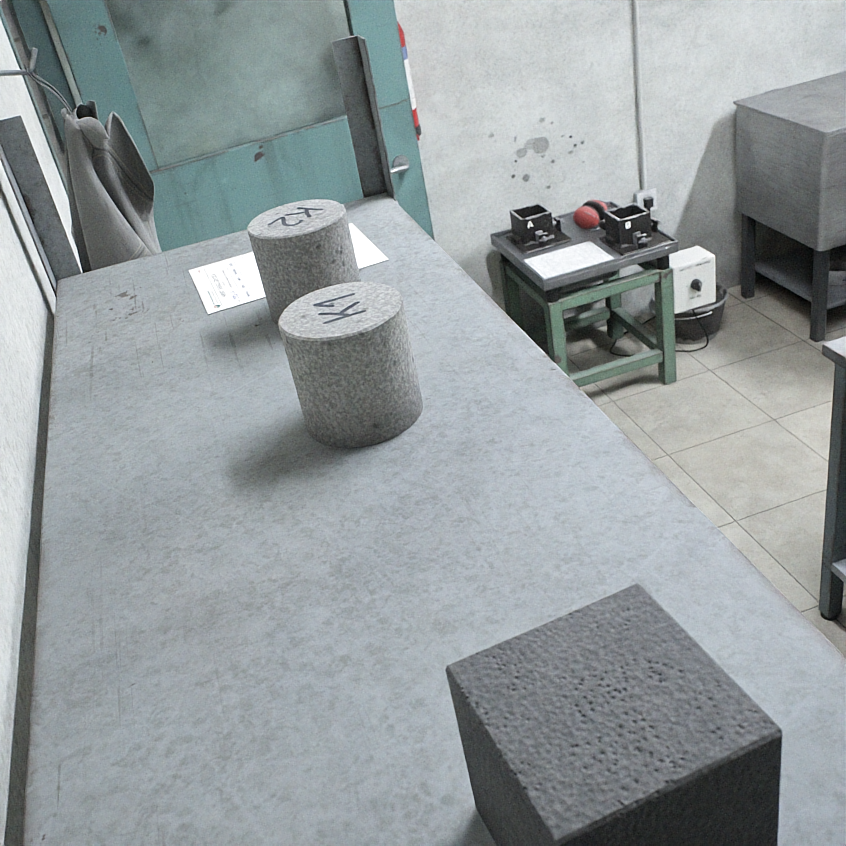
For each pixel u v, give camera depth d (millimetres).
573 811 354
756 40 3643
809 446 3127
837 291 3673
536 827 361
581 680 405
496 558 632
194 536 709
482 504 683
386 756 513
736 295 4081
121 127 1334
